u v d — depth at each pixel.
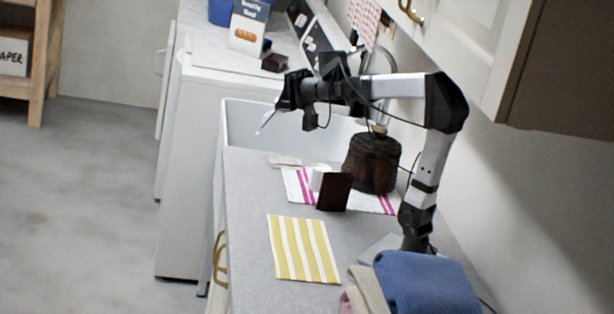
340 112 3.011
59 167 4.025
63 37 4.848
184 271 3.221
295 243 1.844
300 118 2.957
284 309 1.581
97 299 3.032
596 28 1.137
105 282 3.150
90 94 5.016
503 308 1.771
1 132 4.277
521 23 1.134
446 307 1.364
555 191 1.616
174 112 3.492
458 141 2.174
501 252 1.820
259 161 2.267
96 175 4.026
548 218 1.629
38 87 4.320
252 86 2.929
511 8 1.175
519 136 1.812
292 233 1.888
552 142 1.657
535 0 1.110
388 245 1.912
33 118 4.389
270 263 1.739
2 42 4.336
